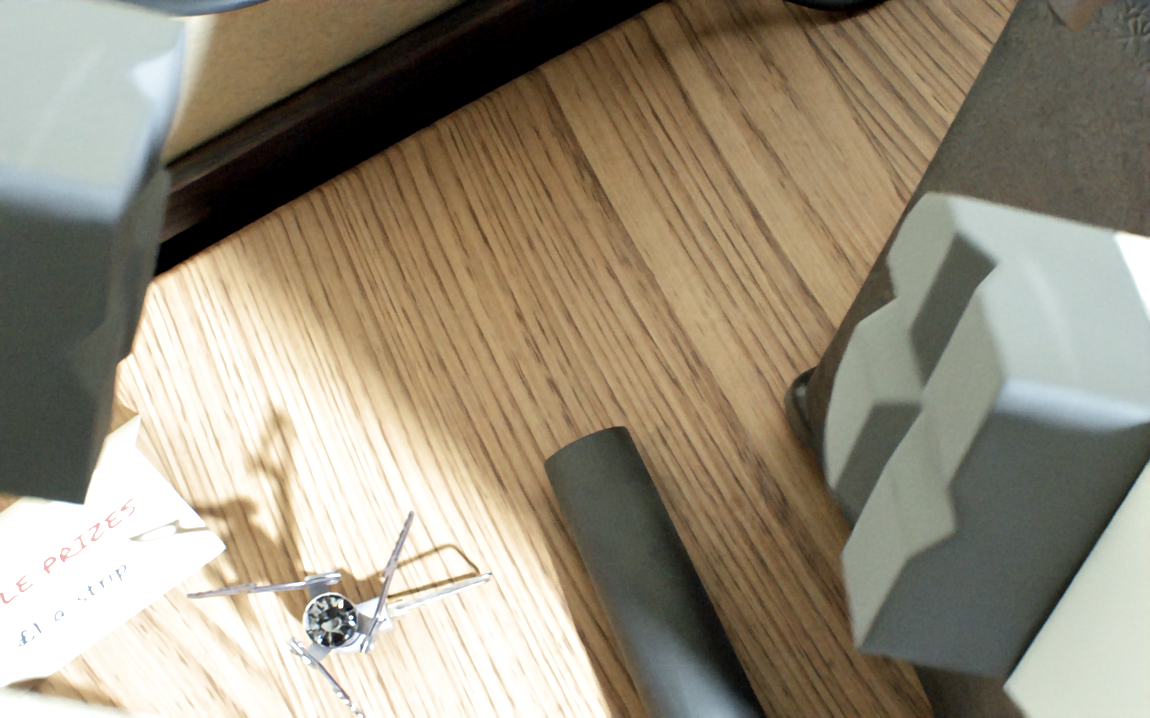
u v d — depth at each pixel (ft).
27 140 0.211
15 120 0.213
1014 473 0.241
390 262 1.894
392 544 1.823
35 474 0.239
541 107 1.934
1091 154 0.807
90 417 0.232
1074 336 0.242
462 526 1.827
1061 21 0.773
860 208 1.905
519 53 2.031
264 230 1.903
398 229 1.902
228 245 1.900
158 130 0.244
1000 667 0.268
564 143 1.924
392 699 1.786
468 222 1.904
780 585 1.811
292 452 1.846
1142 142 0.747
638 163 1.918
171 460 1.844
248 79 1.783
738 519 1.827
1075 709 0.256
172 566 1.790
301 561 1.819
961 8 1.961
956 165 1.006
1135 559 0.242
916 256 0.273
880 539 0.264
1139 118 0.740
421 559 1.819
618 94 1.937
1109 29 0.733
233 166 1.878
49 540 1.654
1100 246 0.266
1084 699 0.254
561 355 1.869
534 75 1.944
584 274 1.889
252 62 1.753
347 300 1.884
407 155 1.922
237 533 1.826
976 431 0.236
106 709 1.783
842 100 1.935
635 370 1.865
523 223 1.903
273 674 1.792
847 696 1.784
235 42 1.693
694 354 1.868
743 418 1.852
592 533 1.732
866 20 1.957
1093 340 0.243
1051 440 0.236
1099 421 0.234
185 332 1.877
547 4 1.942
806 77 1.941
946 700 1.628
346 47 1.841
